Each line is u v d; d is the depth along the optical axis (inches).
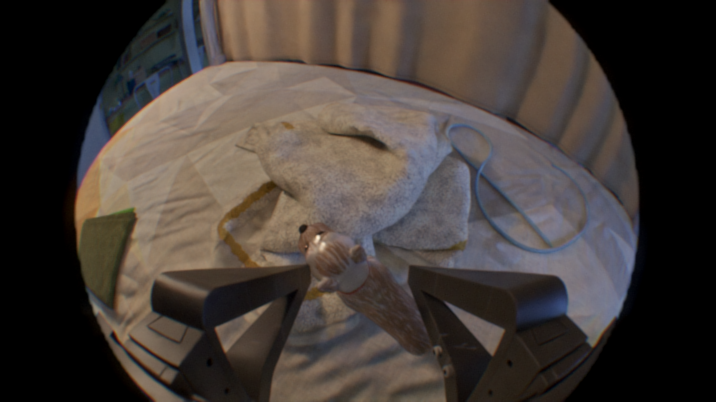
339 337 6.20
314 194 6.68
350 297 3.88
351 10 14.54
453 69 14.94
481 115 14.91
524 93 13.16
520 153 12.30
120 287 5.92
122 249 6.91
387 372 5.54
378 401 4.96
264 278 2.56
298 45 20.15
